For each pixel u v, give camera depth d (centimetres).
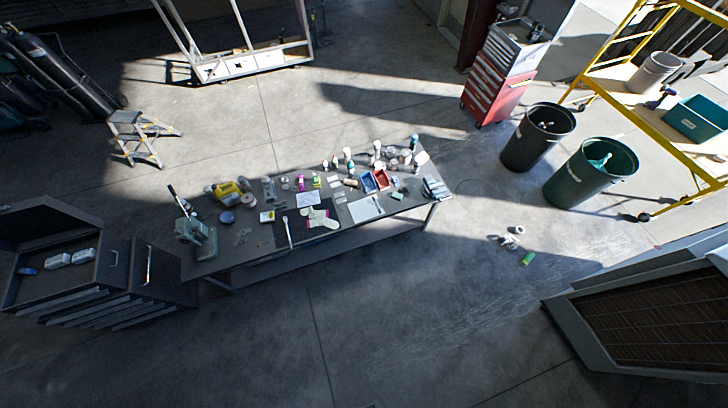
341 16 574.7
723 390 238.2
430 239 313.3
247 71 451.6
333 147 386.6
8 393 241.3
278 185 246.3
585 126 403.7
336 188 244.1
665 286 159.2
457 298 279.6
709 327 146.4
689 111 267.9
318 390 240.6
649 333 177.7
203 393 240.1
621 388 239.5
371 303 277.8
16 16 488.4
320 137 396.7
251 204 227.4
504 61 313.3
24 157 381.8
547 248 306.6
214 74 475.7
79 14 514.7
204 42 528.0
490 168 365.1
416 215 307.3
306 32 431.7
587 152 306.7
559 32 288.7
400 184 245.8
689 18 361.0
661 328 169.7
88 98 381.2
